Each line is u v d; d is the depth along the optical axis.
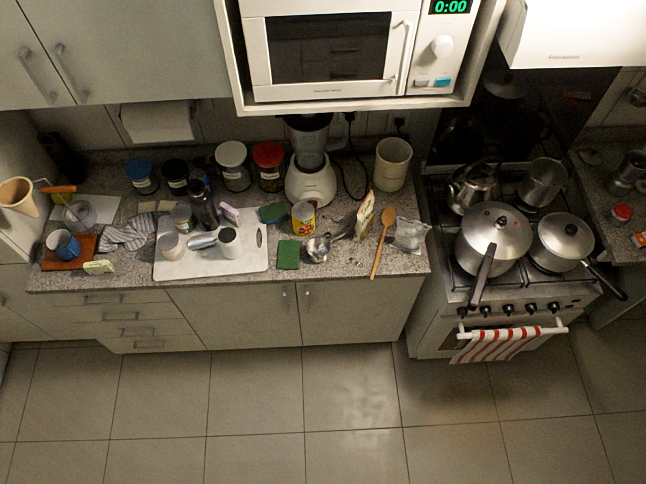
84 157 1.695
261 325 1.872
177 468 1.971
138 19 0.907
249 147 1.691
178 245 1.455
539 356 2.191
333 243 1.533
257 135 1.670
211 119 1.592
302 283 1.543
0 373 2.174
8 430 2.063
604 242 1.531
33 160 1.552
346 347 2.241
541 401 2.081
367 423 2.053
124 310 1.681
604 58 0.855
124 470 1.969
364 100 1.050
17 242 1.445
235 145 1.558
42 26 0.907
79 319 1.741
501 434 2.011
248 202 1.630
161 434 2.046
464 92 1.034
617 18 0.796
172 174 1.568
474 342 1.592
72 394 2.147
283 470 1.959
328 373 2.176
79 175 1.664
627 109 1.624
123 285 1.468
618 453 1.952
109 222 1.597
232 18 0.921
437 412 2.070
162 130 1.467
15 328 2.014
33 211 1.299
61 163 1.586
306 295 1.548
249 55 0.925
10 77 1.009
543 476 1.916
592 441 1.982
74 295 1.553
